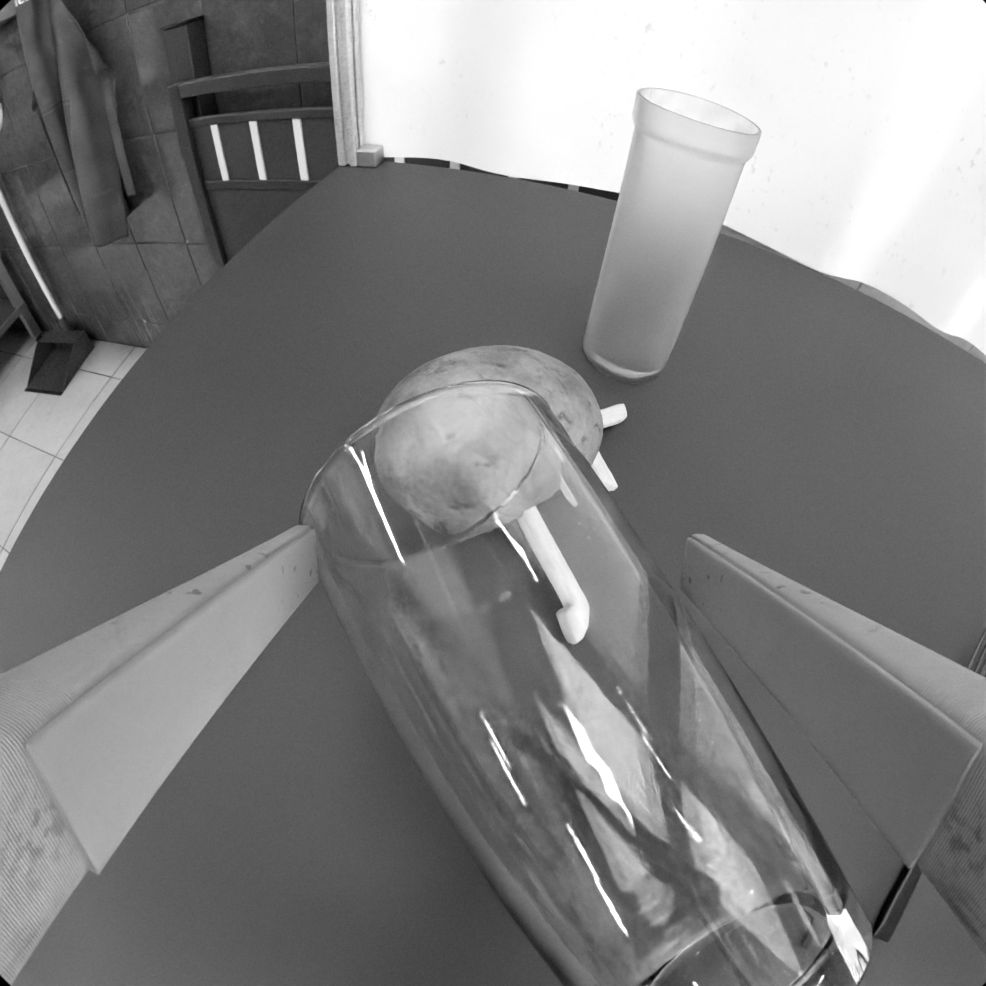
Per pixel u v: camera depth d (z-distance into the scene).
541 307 0.298
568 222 0.359
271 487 0.222
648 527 0.225
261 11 0.516
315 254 0.319
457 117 0.371
